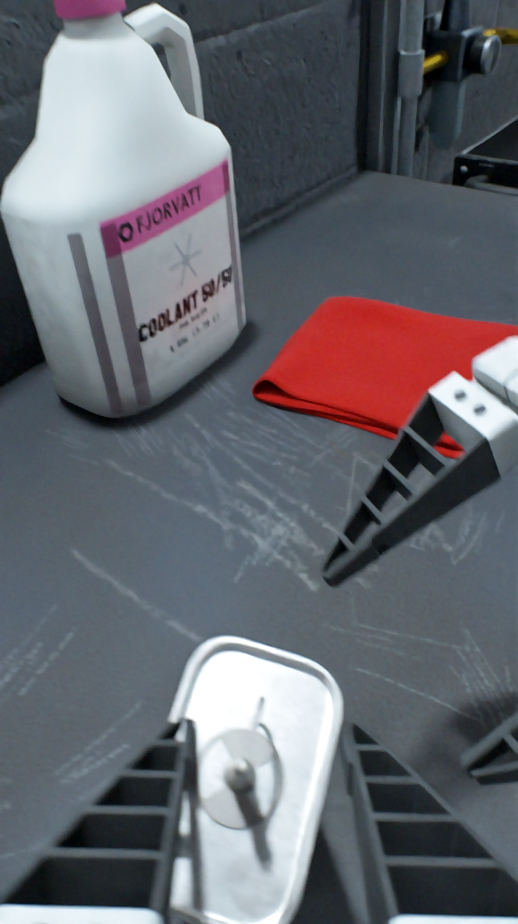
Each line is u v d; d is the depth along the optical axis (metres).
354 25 0.857
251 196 0.823
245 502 0.485
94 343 0.517
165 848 0.153
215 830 0.194
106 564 0.451
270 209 0.860
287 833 0.194
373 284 0.709
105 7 0.443
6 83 0.546
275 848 0.193
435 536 0.448
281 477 0.501
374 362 0.591
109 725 0.366
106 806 0.166
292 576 0.432
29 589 0.441
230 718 0.208
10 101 0.554
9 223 0.486
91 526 0.479
